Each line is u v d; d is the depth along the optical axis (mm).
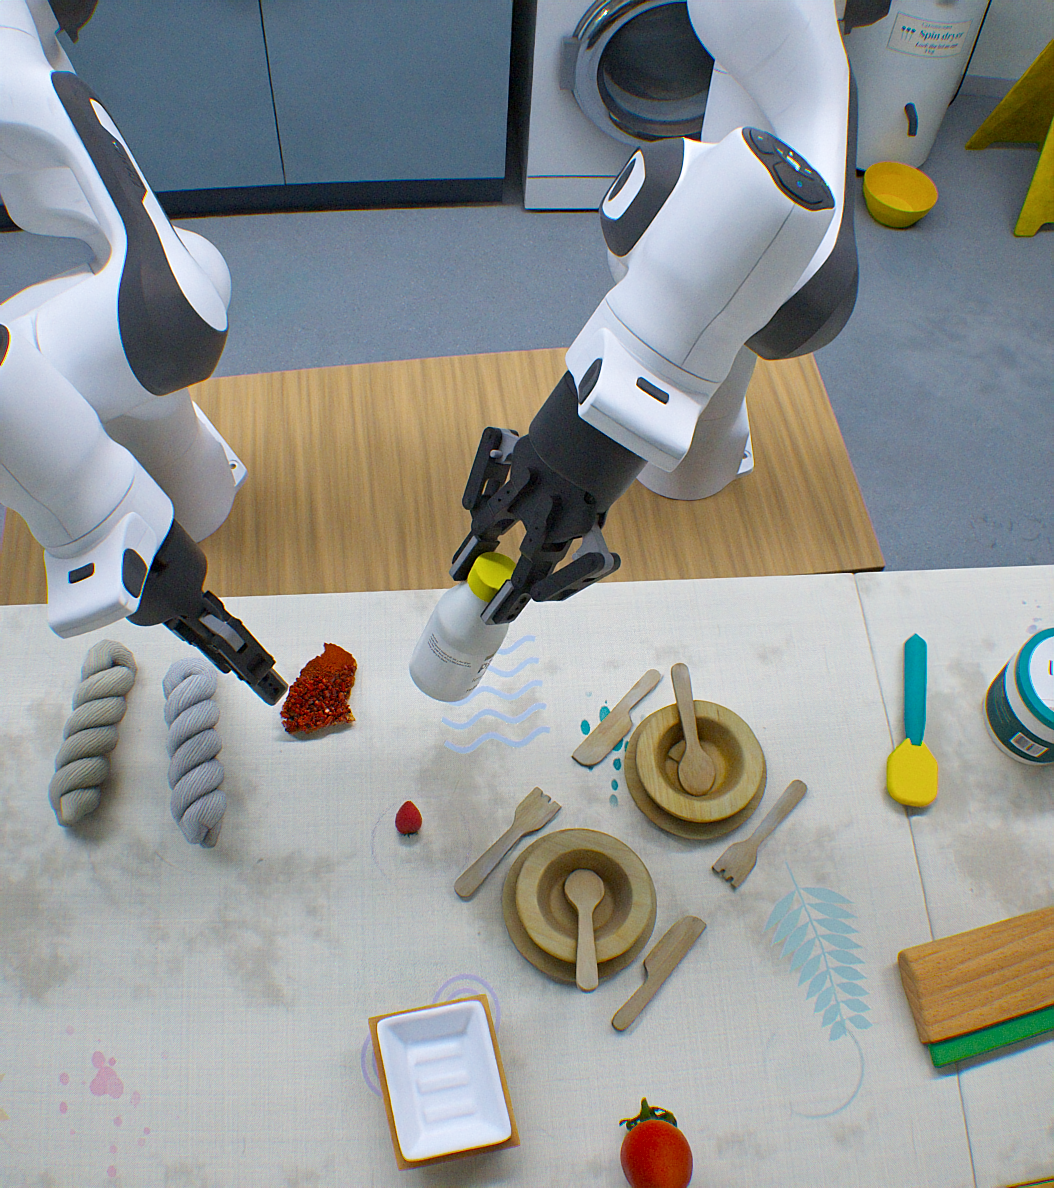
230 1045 876
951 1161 851
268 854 960
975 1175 847
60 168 956
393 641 1071
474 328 2411
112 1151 824
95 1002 884
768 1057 893
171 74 2151
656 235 630
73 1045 865
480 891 955
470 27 2128
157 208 750
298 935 926
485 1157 843
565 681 1059
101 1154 822
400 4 2067
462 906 947
